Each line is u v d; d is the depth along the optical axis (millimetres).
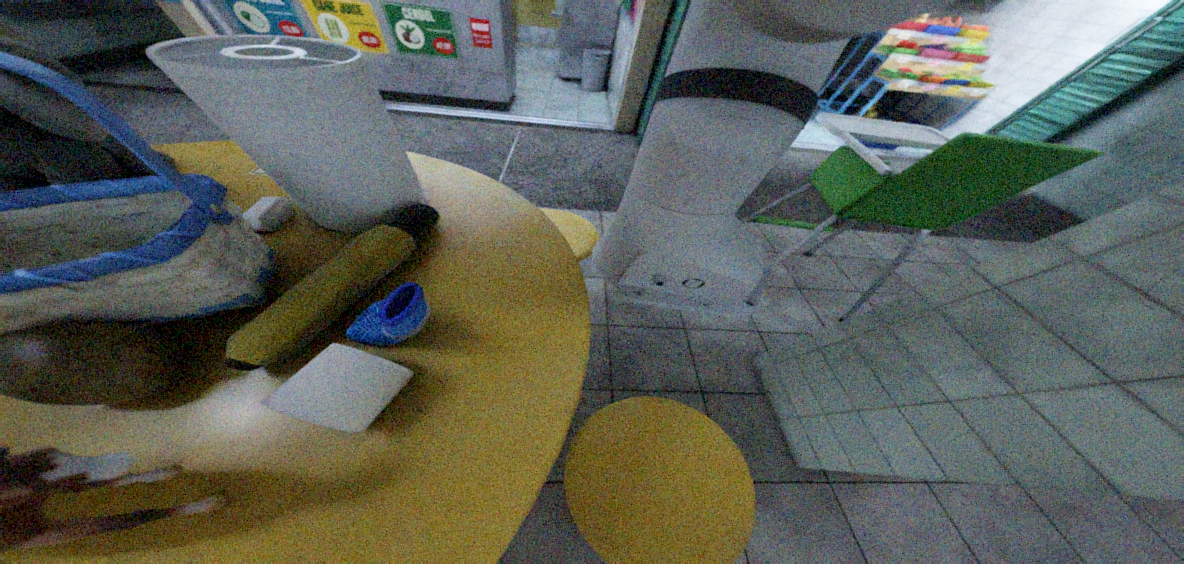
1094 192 2153
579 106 2872
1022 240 1910
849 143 894
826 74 207
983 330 523
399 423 242
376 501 207
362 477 216
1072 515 855
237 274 266
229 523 193
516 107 2691
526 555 690
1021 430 471
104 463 127
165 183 269
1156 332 374
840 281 1464
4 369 186
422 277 349
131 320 248
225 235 259
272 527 194
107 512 191
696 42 204
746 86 194
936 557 760
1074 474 421
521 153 2080
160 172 210
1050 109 2294
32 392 191
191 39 266
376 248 314
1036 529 823
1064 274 445
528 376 279
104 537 184
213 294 254
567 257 396
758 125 198
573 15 2867
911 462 606
